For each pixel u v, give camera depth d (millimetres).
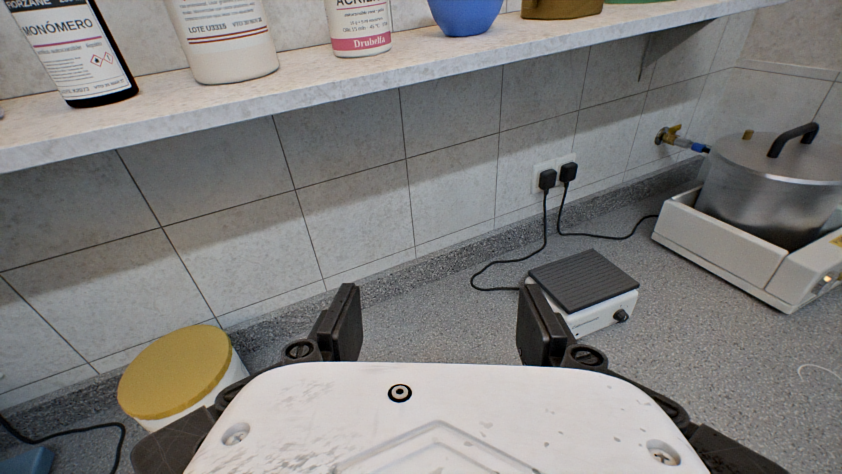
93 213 499
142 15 418
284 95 318
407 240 756
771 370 587
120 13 410
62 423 620
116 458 568
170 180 517
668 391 576
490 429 72
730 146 716
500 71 645
